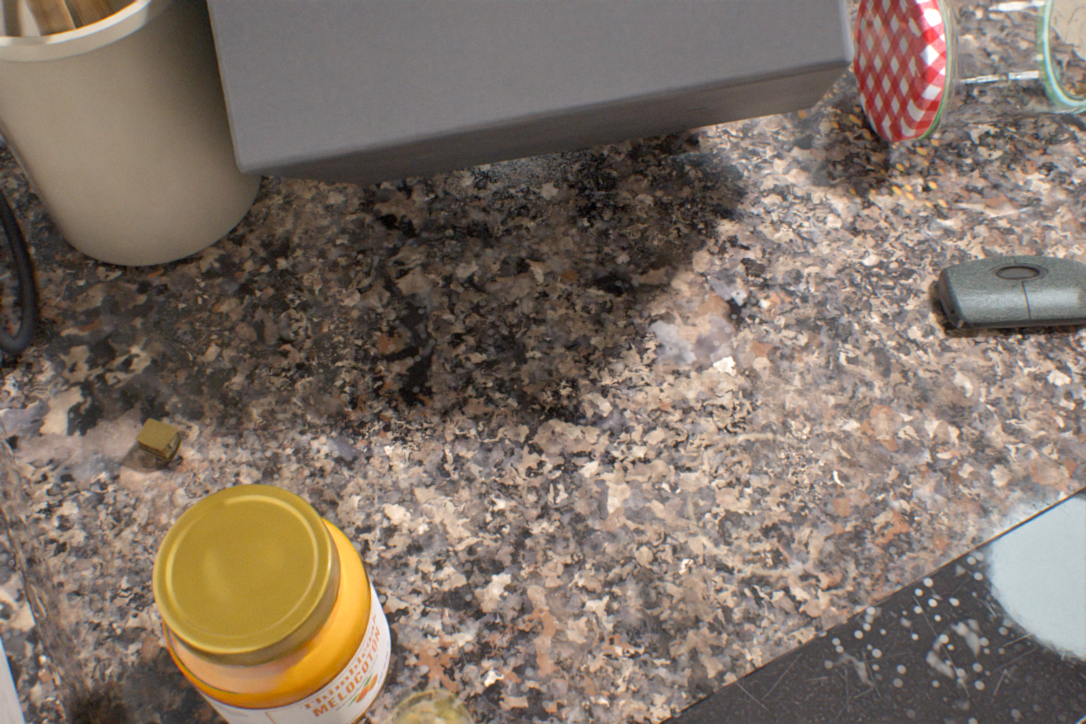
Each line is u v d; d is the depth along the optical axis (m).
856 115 0.629
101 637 0.485
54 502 0.518
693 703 0.461
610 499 0.513
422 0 0.434
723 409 0.536
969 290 0.552
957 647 0.469
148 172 0.531
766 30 0.417
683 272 0.577
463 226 0.595
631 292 0.571
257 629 0.378
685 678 0.471
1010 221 0.589
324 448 0.530
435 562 0.499
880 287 0.569
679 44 0.422
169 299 0.575
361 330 0.563
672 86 0.424
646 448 0.526
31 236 0.598
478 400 0.541
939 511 0.507
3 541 0.455
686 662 0.474
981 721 0.453
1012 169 0.607
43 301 0.576
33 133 0.506
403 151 0.465
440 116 0.438
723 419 0.533
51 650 0.441
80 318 0.570
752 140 0.621
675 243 0.586
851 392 0.539
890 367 0.545
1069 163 0.608
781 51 0.417
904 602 0.479
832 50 0.414
